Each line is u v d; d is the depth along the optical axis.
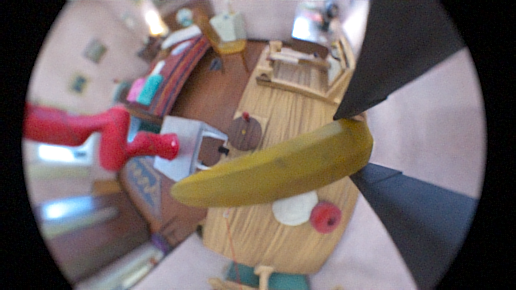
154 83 0.744
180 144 0.487
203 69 1.399
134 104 0.915
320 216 0.212
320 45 0.374
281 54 0.300
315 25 0.400
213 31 0.728
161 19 0.702
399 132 0.143
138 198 1.200
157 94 0.809
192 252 0.585
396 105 0.152
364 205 0.221
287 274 0.262
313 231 0.257
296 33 0.393
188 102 1.307
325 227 0.196
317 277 0.191
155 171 1.207
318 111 0.327
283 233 0.272
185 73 1.031
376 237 0.110
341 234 0.231
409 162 0.096
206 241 0.293
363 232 0.164
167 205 1.094
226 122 1.165
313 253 0.233
